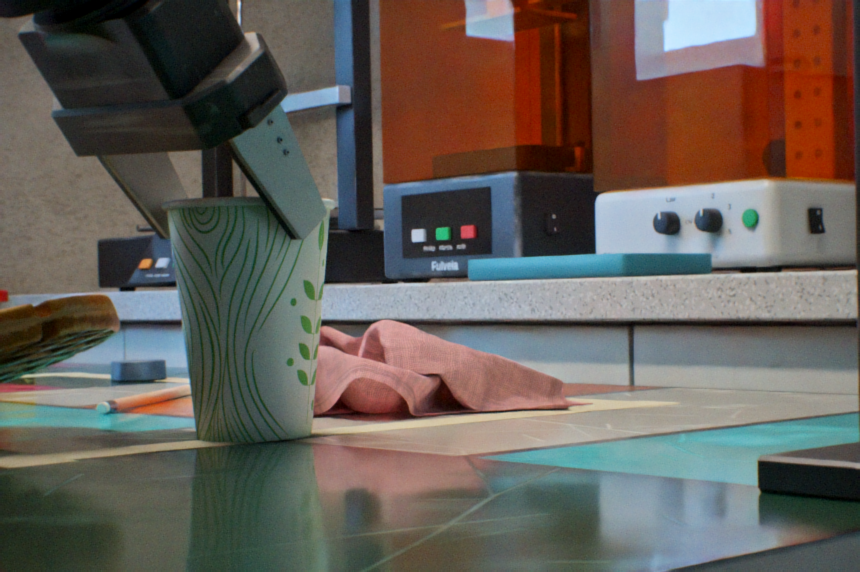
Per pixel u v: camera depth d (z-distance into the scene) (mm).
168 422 833
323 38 2568
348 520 455
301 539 421
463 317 1362
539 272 1336
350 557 391
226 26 657
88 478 577
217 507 490
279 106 676
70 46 655
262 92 651
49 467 618
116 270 2107
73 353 800
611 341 1251
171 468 606
